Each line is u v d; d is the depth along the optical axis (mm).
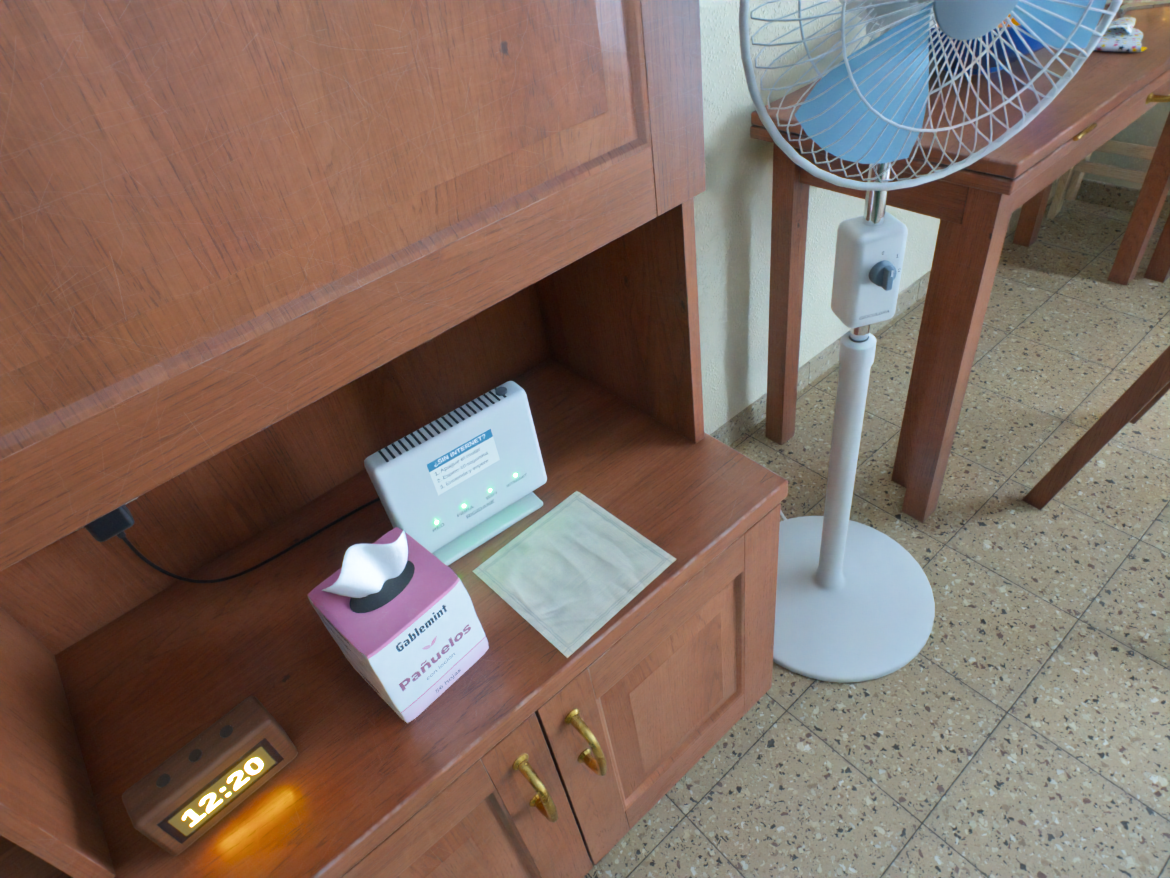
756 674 1141
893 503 1564
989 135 1060
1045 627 1304
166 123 422
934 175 807
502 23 527
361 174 508
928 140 1077
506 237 609
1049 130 1043
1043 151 1014
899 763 1167
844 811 1126
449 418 830
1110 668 1232
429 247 568
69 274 423
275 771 707
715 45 1194
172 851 658
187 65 416
